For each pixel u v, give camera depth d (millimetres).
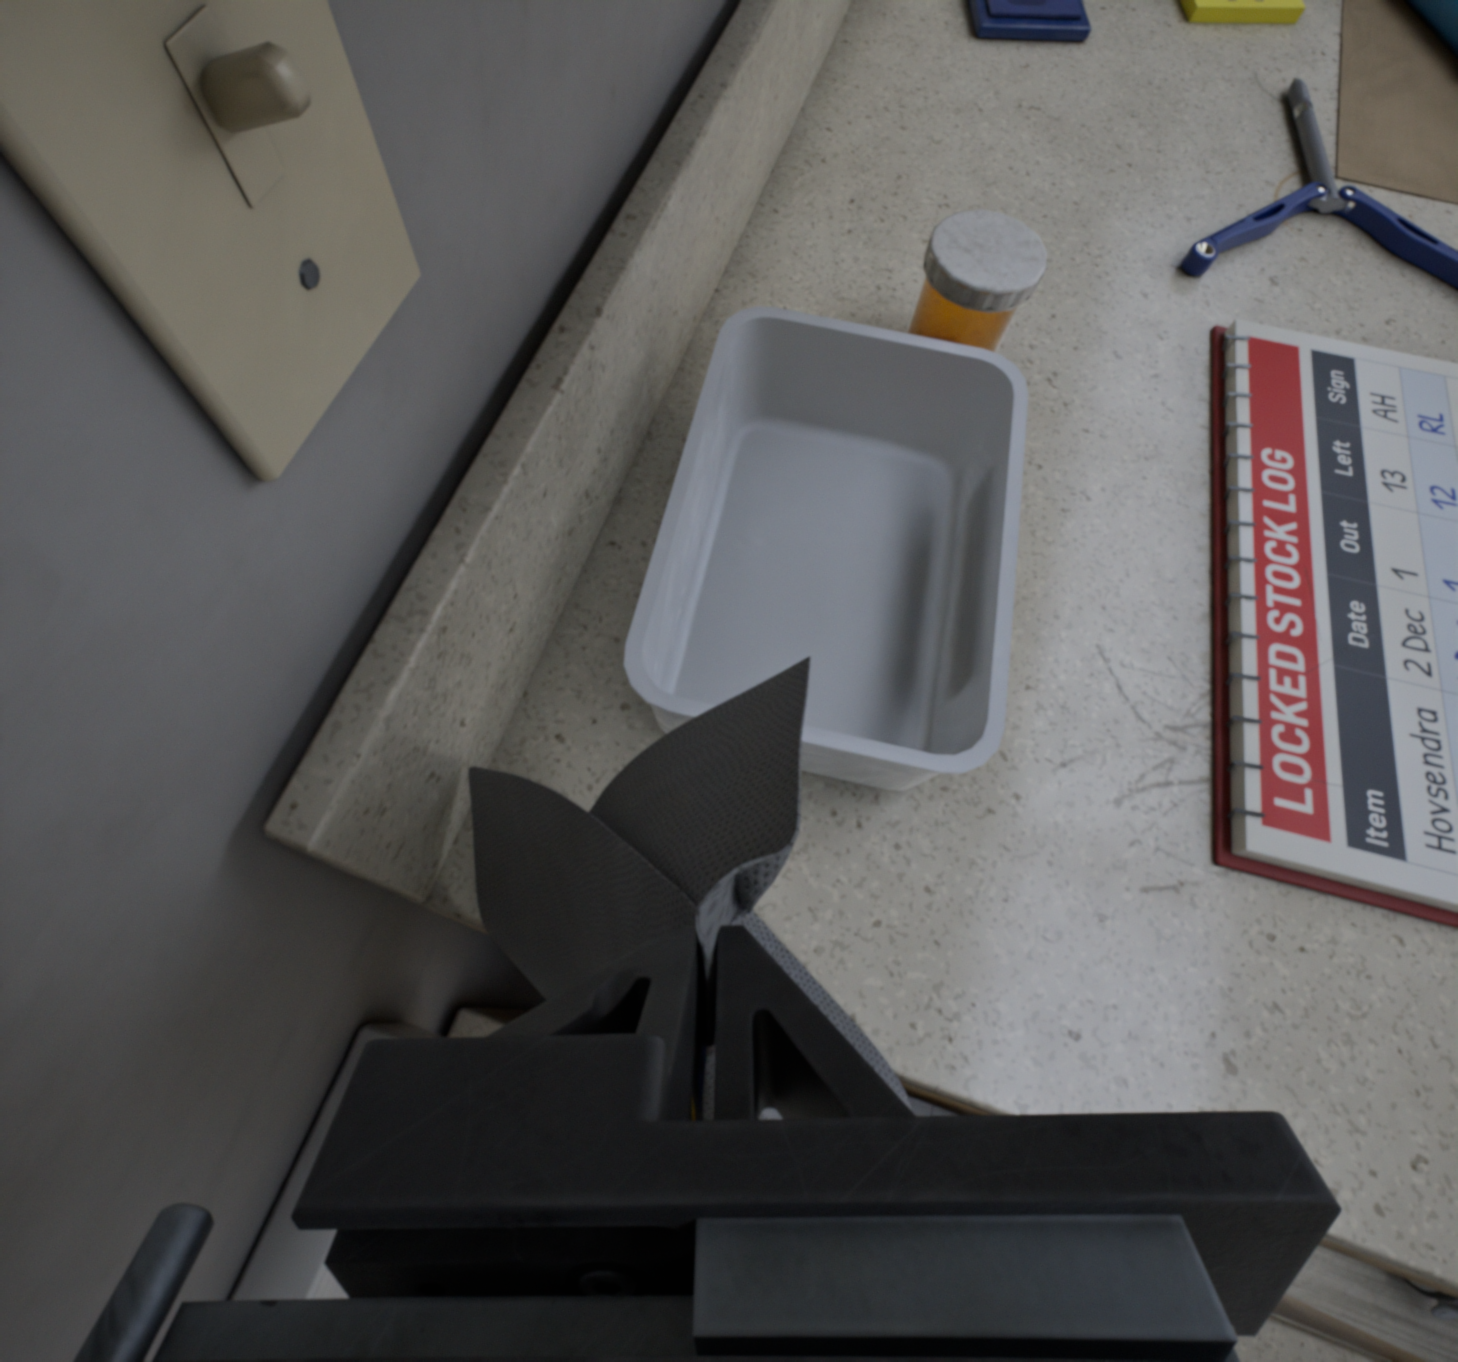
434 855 278
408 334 205
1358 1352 390
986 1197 63
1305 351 401
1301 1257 67
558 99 241
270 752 205
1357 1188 262
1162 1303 59
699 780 181
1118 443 387
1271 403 386
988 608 286
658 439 375
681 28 319
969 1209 64
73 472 129
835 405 362
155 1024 194
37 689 135
